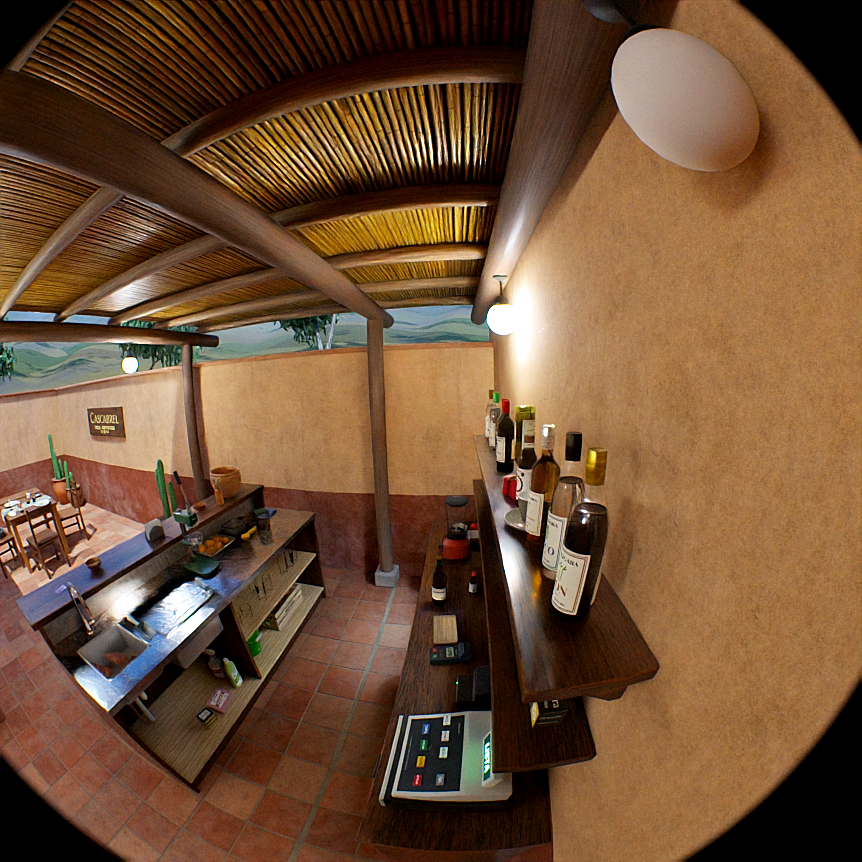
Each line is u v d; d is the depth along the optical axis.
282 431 3.112
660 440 0.398
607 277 0.541
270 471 3.195
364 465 3.011
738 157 0.100
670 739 0.164
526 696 0.306
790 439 0.146
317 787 0.838
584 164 0.511
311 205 1.049
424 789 0.417
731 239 0.192
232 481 2.294
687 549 0.298
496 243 1.099
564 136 0.418
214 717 1.069
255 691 1.404
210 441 3.294
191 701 1.162
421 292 2.706
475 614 1.344
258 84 0.446
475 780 0.419
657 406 0.408
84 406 3.788
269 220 0.930
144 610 1.099
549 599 0.506
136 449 3.581
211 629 1.305
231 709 1.200
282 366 3.029
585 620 0.427
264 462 3.194
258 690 1.472
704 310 0.273
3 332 0.919
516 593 0.541
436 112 0.608
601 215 0.507
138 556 1.309
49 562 2.097
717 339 0.256
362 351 2.845
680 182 0.245
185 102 0.404
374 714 1.425
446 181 0.978
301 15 0.252
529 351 1.336
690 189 0.231
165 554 1.557
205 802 0.518
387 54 0.376
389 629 2.279
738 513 0.213
